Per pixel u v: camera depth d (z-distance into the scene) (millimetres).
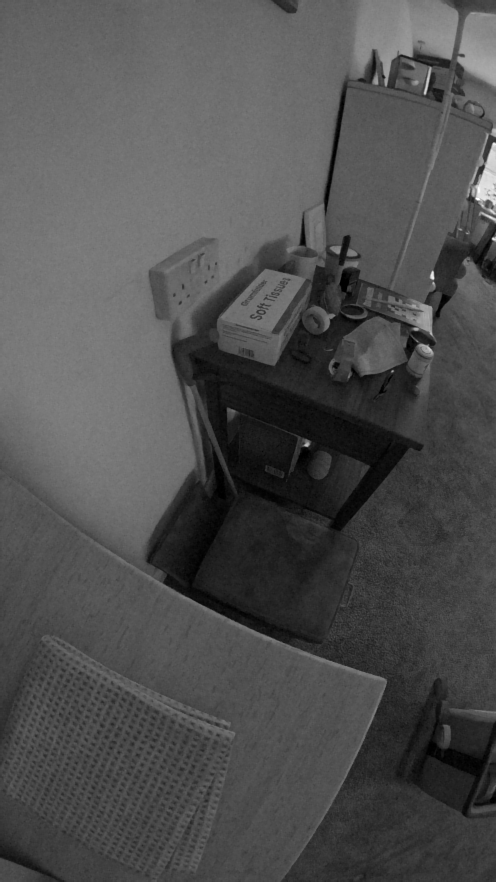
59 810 63
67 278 261
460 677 759
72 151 174
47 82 99
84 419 384
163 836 66
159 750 93
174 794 81
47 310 257
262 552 694
